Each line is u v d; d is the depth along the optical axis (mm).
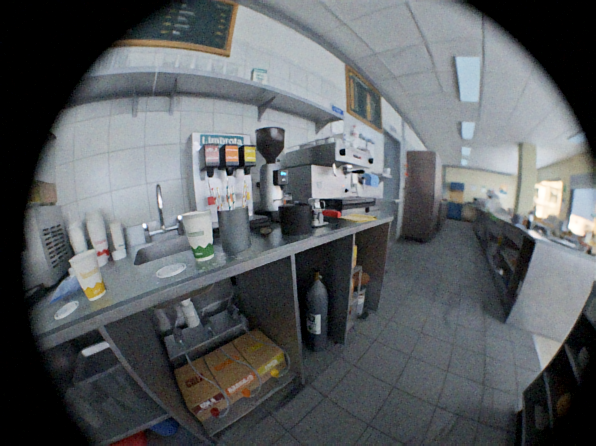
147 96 477
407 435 604
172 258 491
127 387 387
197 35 457
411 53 1085
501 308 1402
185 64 529
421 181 3256
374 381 963
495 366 826
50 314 136
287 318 797
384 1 491
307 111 1177
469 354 1003
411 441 567
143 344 469
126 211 609
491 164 4804
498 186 5758
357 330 1420
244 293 1086
